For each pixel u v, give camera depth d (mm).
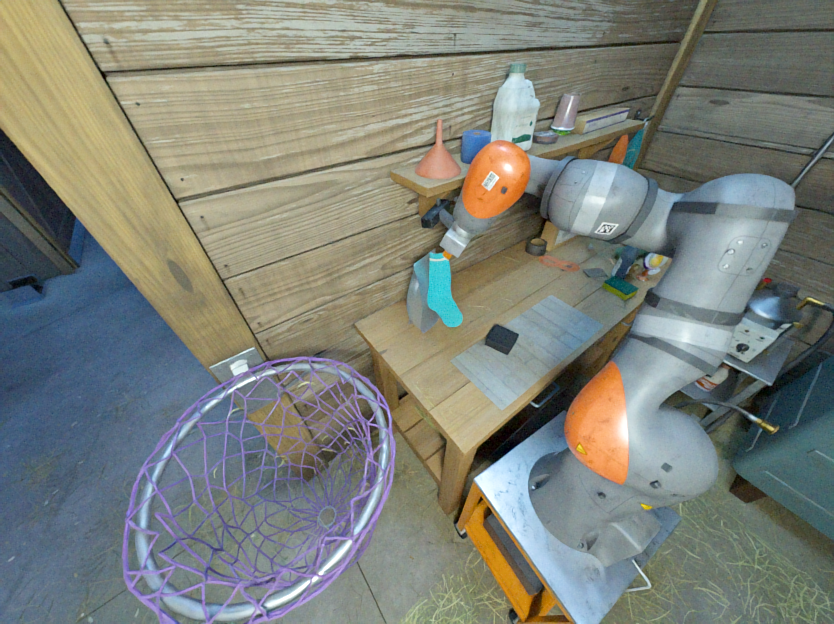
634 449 497
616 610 1129
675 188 1702
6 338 2210
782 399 1413
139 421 1715
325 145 686
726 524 1321
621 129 1129
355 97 669
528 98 820
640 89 1366
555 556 722
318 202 749
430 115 804
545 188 594
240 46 517
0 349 2132
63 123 436
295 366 842
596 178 524
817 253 1392
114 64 447
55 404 1802
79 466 1538
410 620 1117
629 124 1185
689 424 507
